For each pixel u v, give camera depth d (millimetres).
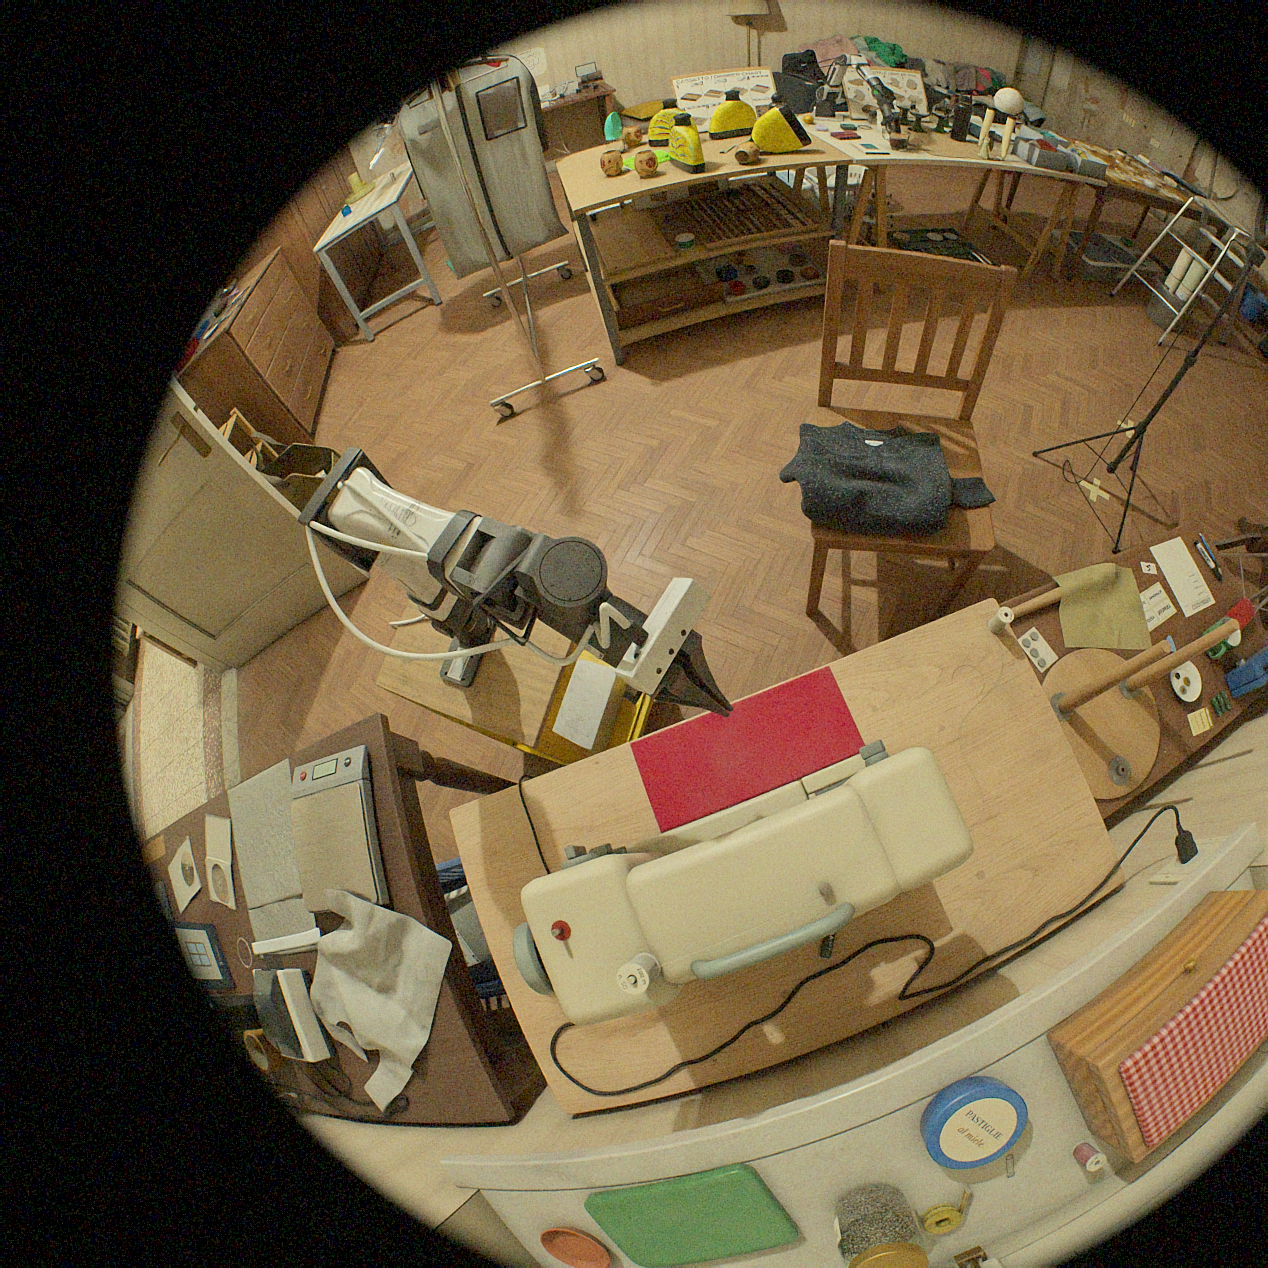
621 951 394
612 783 718
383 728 740
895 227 2391
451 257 1624
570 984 383
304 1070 503
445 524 431
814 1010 620
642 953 390
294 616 1544
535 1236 310
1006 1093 366
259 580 1304
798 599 1621
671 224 1688
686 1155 376
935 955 643
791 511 1723
